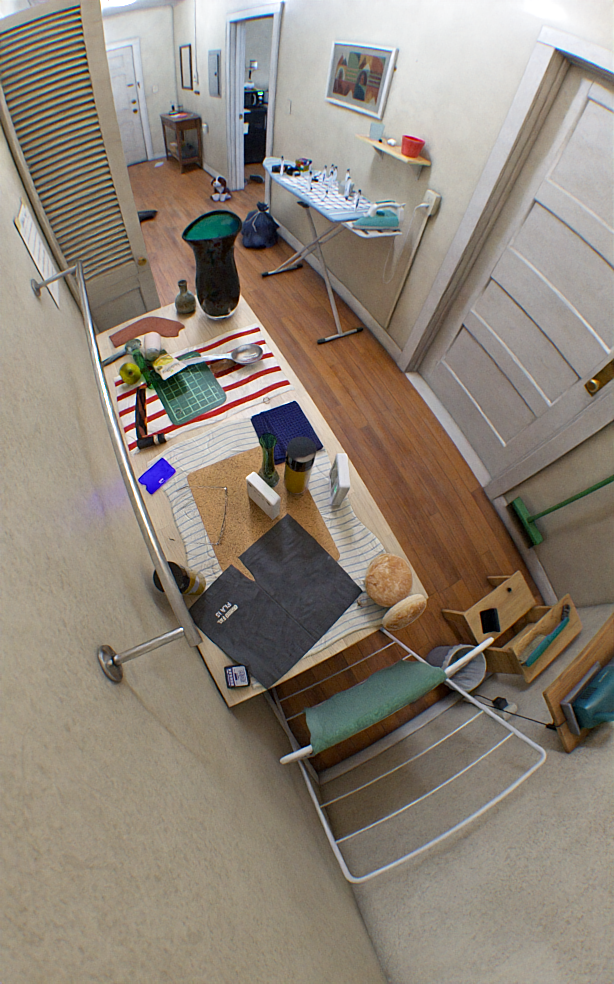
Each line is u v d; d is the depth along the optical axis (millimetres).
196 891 183
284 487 900
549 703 711
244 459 915
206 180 2969
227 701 733
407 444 1958
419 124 915
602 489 1158
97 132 496
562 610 1214
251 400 977
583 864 299
